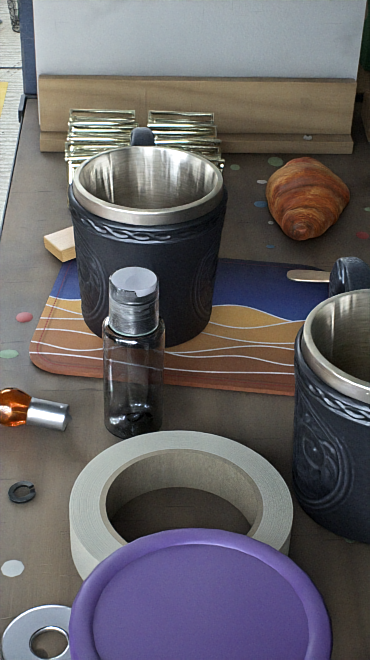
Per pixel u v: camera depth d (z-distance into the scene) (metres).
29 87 1.026
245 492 0.547
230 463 0.552
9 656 0.473
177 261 0.630
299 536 0.544
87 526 0.511
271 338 0.686
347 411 0.492
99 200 0.618
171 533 0.433
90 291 0.659
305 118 0.926
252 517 0.543
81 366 0.653
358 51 0.909
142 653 0.385
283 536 0.510
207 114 0.858
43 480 0.573
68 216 0.820
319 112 0.924
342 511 0.531
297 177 0.801
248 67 0.912
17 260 0.763
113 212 0.613
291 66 0.913
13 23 3.901
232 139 0.920
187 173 0.680
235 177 0.886
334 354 0.560
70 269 0.748
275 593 0.411
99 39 0.890
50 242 0.762
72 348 0.669
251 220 0.824
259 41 0.899
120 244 0.620
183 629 0.395
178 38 0.894
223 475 0.557
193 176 0.678
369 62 1.097
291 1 0.881
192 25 0.888
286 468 0.587
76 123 0.832
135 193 0.694
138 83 0.900
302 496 0.553
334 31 0.898
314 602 0.405
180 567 0.421
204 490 0.570
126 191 0.692
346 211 0.842
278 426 0.617
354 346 0.565
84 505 0.523
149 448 0.559
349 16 0.891
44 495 0.563
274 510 0.524
